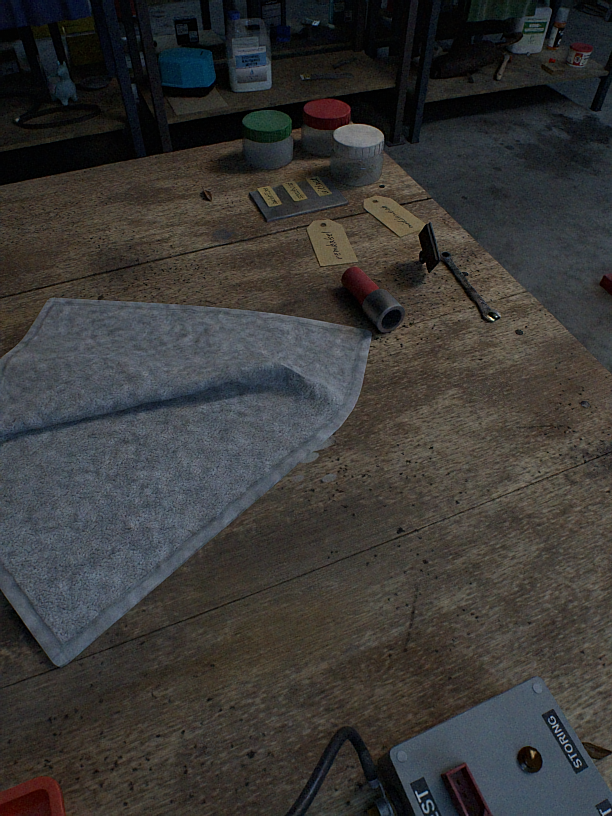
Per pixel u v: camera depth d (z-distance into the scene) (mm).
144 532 402
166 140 2167
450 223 664
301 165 752
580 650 353
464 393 493
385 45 2814
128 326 541
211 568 389
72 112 2128
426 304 569
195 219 667
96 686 339
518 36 2612
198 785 306
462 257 620
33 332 535
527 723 281
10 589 373
